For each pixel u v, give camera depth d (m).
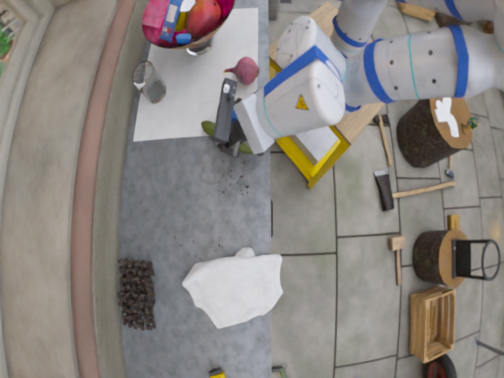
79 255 0.425
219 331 0.555
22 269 0.341
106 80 0.515
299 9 1.717
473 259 1.384
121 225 0.599
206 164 0.623
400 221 1.446
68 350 0.326
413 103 1.585
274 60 0.766
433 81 0.274
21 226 0.356
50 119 0.400
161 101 0.656
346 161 1.511
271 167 1.507
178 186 0.615
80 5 0.458
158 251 0.588
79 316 0.396
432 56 0.257
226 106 0.453
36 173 0.378
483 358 1.236
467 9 0.204
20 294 0.330
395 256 1.409
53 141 0.392
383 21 1.718
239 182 0.615
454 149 1.094
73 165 0.389
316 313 1.363
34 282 0.340
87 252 0.456
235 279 0.554
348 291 1.381
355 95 0.406
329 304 1.370
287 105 0.353
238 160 0.624
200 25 0.523
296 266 1.411
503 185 1.476
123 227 0.598
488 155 1.520
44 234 0.360
